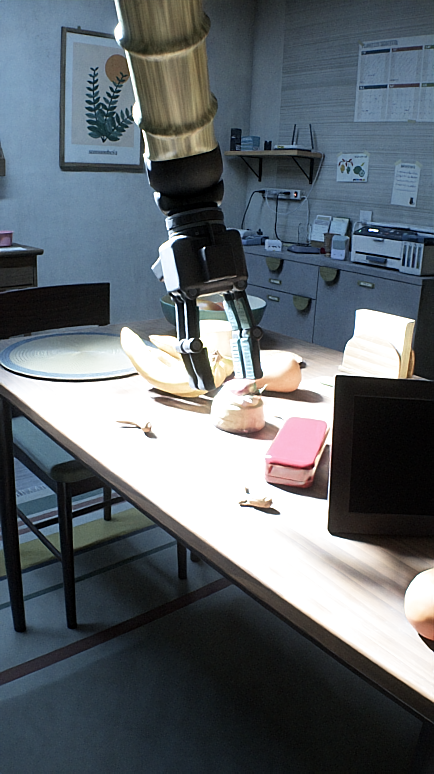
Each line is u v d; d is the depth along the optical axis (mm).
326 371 1158
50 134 2830
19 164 2782
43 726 1181
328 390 1048
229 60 3338
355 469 619
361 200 3043
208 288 630
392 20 2654
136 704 1260
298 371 999
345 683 1336
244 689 1316
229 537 601
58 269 3081
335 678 1352
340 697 1293
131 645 1442
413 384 624
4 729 1162
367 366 1117
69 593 1450
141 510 819
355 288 2586
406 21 2597
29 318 1636
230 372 992
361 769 1102
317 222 3236
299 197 3342
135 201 3245
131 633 1484
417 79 2630
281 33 3220
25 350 1191
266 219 3619
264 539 599
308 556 572
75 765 1093
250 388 861
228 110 3442
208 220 620
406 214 2846
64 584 1446
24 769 1072
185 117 541
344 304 2651
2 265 2488
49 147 2849
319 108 3130
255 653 1432
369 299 2537
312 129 3200
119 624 1514
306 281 2805
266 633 1503
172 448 798
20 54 2608
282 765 1115
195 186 617
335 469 617
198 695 1295
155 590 1658
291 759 1129
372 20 2741
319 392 1036
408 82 2671
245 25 3328
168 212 637
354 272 2582
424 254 2353
